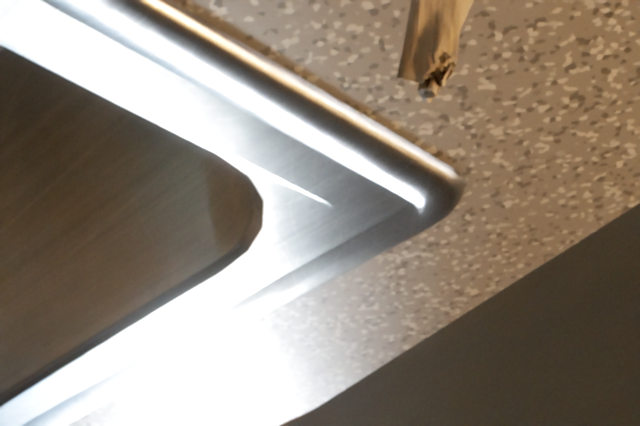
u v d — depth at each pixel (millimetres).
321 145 321
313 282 390
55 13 246
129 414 465
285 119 305
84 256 410
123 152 411
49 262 421
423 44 191
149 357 414
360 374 480
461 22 200
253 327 419
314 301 412
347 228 367
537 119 342
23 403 426
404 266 404
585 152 365
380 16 283
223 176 376
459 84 317
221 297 388
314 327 431
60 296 413
